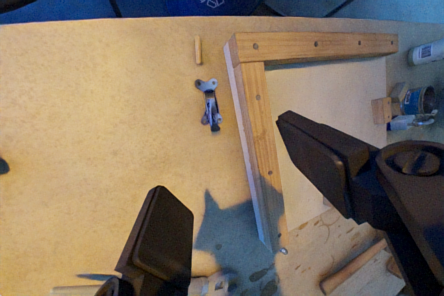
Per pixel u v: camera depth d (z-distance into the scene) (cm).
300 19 28.3
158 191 7.5
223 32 23.6
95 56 18.5
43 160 17.9
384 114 34.5
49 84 17.3
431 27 45.8
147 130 21.6
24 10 72.2
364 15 156.8
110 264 21.9
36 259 18.7
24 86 16.6
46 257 19.1
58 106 17.9
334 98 31.2
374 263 49.4
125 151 20.9
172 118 22.5
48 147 18.0
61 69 17.5
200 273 27.2
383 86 36.8
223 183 26.7
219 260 28.2
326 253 39.4
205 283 25.6
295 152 6.6
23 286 18.5
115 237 21.7
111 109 19.8
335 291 43.2
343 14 146.1
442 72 51.7
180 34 21.6
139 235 5.6
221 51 23.9
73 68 17.9
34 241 18.5
